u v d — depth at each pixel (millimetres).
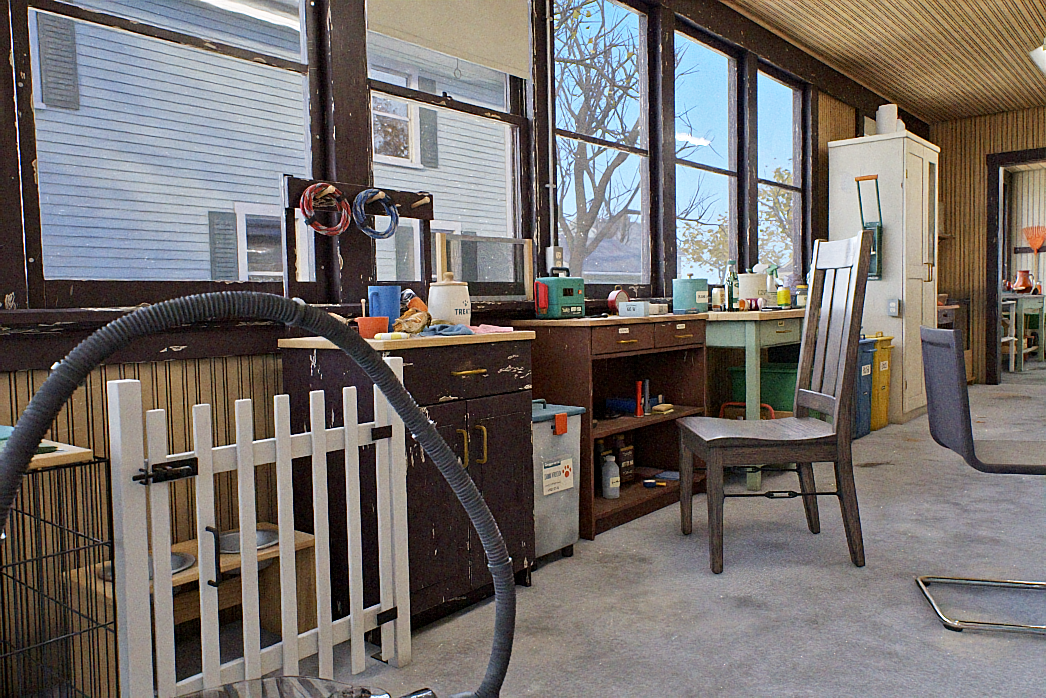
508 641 1199
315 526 1834
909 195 5643
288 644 1780
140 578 1528
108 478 1475
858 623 2250
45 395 867
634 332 3270
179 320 943
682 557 2849
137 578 1523
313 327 1040
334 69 2602
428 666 2038
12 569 1811
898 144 5568
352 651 1921
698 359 3760
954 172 8091
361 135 2688
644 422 3350
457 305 2567
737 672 1969
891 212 5619
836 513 3385
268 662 1756
